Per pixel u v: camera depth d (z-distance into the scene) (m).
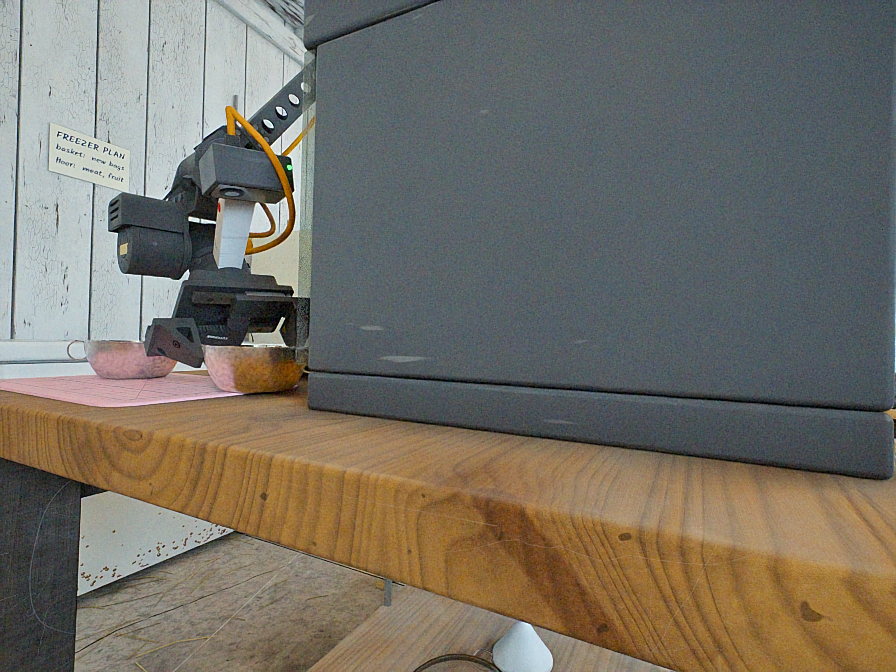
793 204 0.197
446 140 0.277
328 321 0.317
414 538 0.165
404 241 0.289
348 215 0.311
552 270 0.245
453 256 0.273
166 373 0.514
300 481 0.192
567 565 0.140
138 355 0.477
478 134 0.267
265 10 2.822
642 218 0.225
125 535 1.571
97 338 2.038
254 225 2.773
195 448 0.224
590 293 0.236
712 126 0.212
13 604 0.415
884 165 0.184
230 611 1.455
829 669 0.111
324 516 0.185
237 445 0.216
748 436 0.203
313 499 0.188
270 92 2.864
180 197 0.451
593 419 0.234
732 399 0.207
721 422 0.208
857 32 0.189
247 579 1.647
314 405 0.321
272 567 1.736
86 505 1.466
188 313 0.434
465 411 0.267
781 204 0.199
